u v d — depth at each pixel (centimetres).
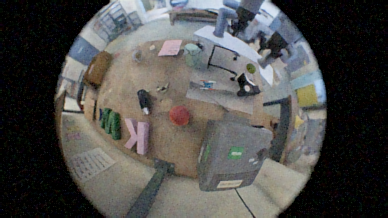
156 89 29.2
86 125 24.0
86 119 29.7
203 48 31.9
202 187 13.2
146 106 26.9
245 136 13.7
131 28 115.5
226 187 12.3
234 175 12.6
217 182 12.6
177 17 107.5
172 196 15.9
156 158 28.0
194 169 28.0
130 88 30.6
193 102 30.0
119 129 28.9
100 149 19.1
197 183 25.4
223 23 29.8
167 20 131.5
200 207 12.0
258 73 31.2
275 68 86.4
